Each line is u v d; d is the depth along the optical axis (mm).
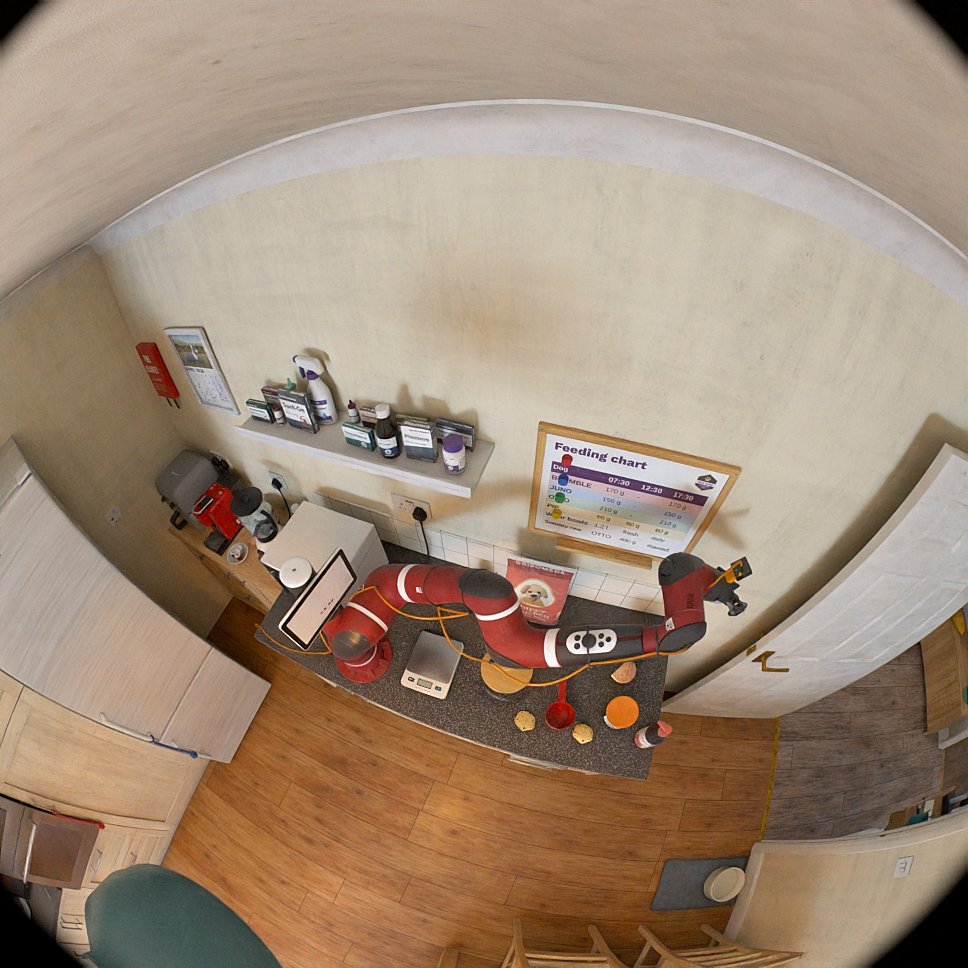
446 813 1447
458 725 1074
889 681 1441
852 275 413
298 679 1953
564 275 654
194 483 1549
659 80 196
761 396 653
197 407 1461
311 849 1229
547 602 1189
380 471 951
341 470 1353
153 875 151
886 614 709
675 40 104
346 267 782
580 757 976
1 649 423
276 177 638
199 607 2017
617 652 691
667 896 954
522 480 1068
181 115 153
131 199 473
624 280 619
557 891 1093
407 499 1312
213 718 1400
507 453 1017
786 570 937
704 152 394
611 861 1184
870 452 595
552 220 588
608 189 517
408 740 1736
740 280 530
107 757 805
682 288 586
